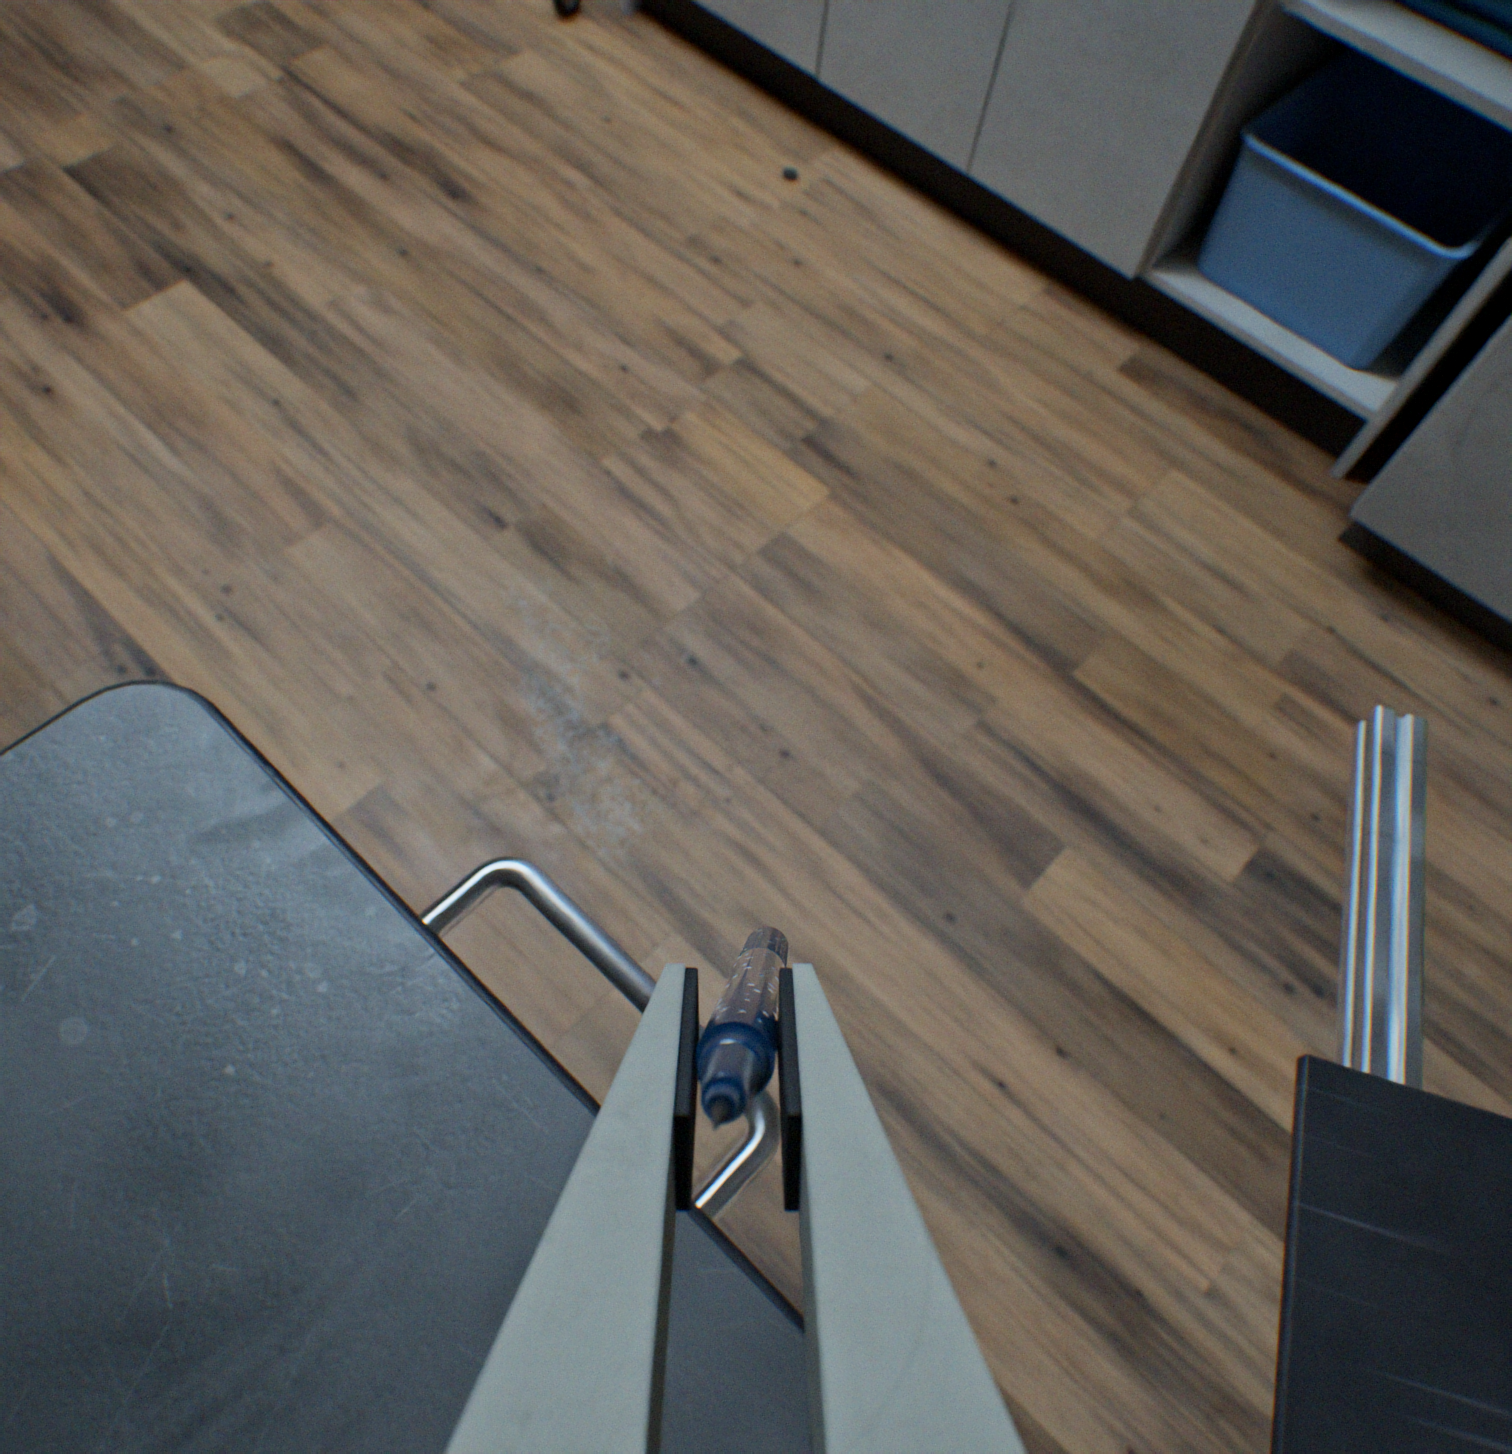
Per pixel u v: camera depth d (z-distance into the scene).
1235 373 1.625
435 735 1.284
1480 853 1.321
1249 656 1.427
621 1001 1.159
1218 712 1.384
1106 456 1.569
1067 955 1.221
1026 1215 1.093
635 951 1.185
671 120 1.840
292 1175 0.358
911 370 1.617
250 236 1.637
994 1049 1.167
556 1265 0.118
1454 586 1.451
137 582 1.348
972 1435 0.101
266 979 0.386
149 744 0.424
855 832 1.269
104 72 1.784
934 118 1.647
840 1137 0.136
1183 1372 1.041
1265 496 1.557
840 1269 0.118
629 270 1.667
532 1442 0.100
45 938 0.387
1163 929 1.244
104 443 1.441
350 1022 0.382
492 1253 0.353
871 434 1.553
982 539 1.482
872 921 1.221
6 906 0.391
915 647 1.393
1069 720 1.361
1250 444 1.602
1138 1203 1.107
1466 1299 0.344
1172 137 1.422
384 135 1.766
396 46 1.874
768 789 1.286
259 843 0.409
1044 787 1.316
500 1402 0.104
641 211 1.730
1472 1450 0.325
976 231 1.771
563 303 1.624
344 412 1.496
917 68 1.614
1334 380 1.505
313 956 0.391
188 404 1.482
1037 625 1.424
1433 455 1.301
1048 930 1.233
